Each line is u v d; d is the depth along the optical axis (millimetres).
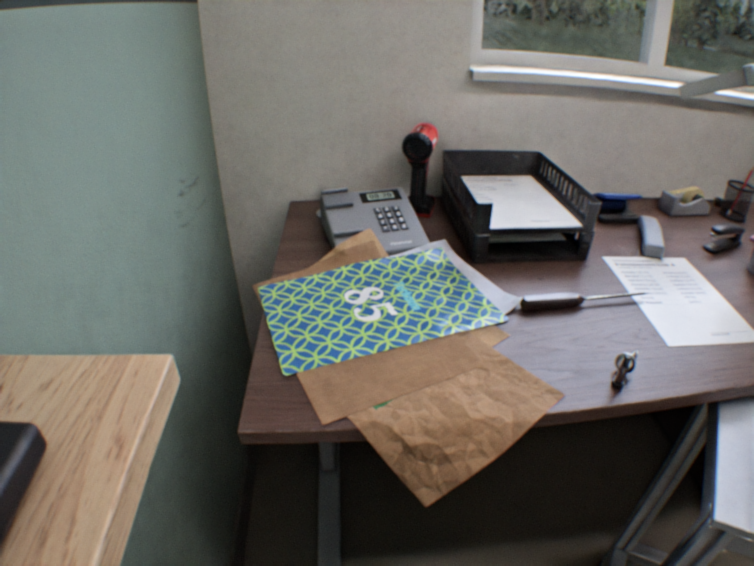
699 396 600
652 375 636
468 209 931
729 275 876
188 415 873
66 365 255
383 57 1042
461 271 891
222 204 1199
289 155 1156
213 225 1114
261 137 1126
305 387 633
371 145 1156
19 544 156
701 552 510
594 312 774
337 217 981
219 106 1076
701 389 604
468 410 592
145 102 704
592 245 985
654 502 873
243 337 1389
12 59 370
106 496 182
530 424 575
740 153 1200
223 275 1195
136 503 199
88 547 161
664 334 715
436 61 1053
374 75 1064
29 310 416
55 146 460
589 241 899
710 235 959
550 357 680
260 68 1036
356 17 989
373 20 995
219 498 1016
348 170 1187
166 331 794
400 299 804
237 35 990
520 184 1104
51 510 173
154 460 694
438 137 1154
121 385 243
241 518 1139
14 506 163
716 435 588
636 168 1219
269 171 1174
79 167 515
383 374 652
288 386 637
